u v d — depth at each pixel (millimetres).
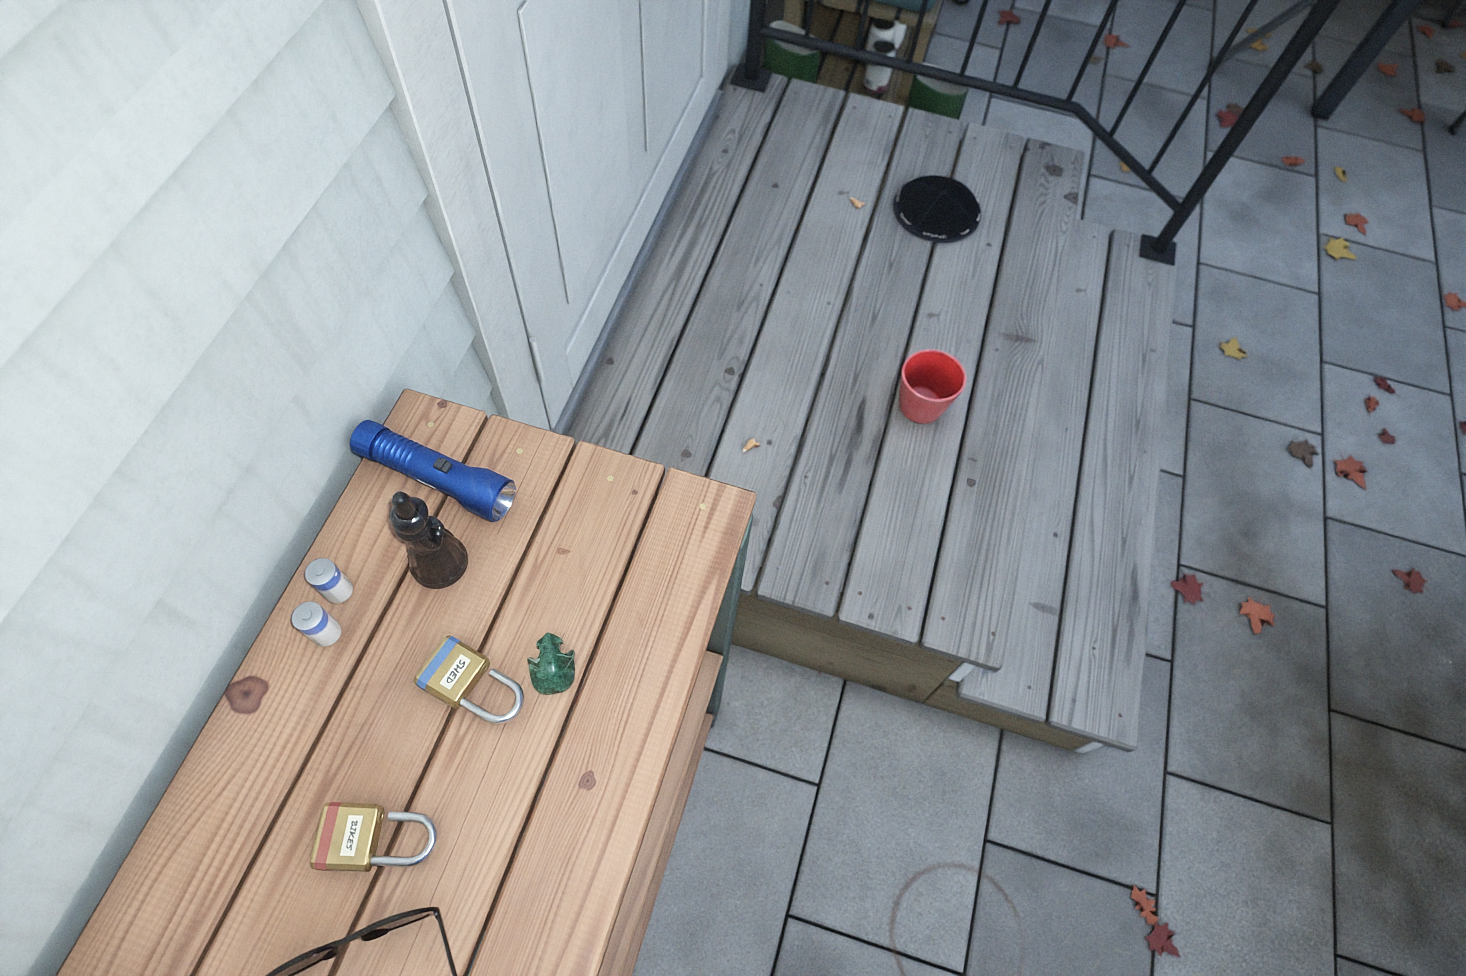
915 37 1733
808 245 1705
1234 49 2522
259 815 718
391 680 775
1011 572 1400
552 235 1208
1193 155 2412
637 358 1556
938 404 1444
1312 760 1643
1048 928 1483
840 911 1478
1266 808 1596
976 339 1618
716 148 1817
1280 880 1539
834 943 1454
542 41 995
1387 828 1589
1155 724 1658
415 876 703
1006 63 2555
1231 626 1761
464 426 901
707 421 1502
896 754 1606
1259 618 1769
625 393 1520
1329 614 1787
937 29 2612
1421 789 1626
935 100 1948
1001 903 1498
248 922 681
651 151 1548
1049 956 1463
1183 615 1767
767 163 1804
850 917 1475
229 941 675
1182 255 2233
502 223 1029
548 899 700
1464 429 2019
